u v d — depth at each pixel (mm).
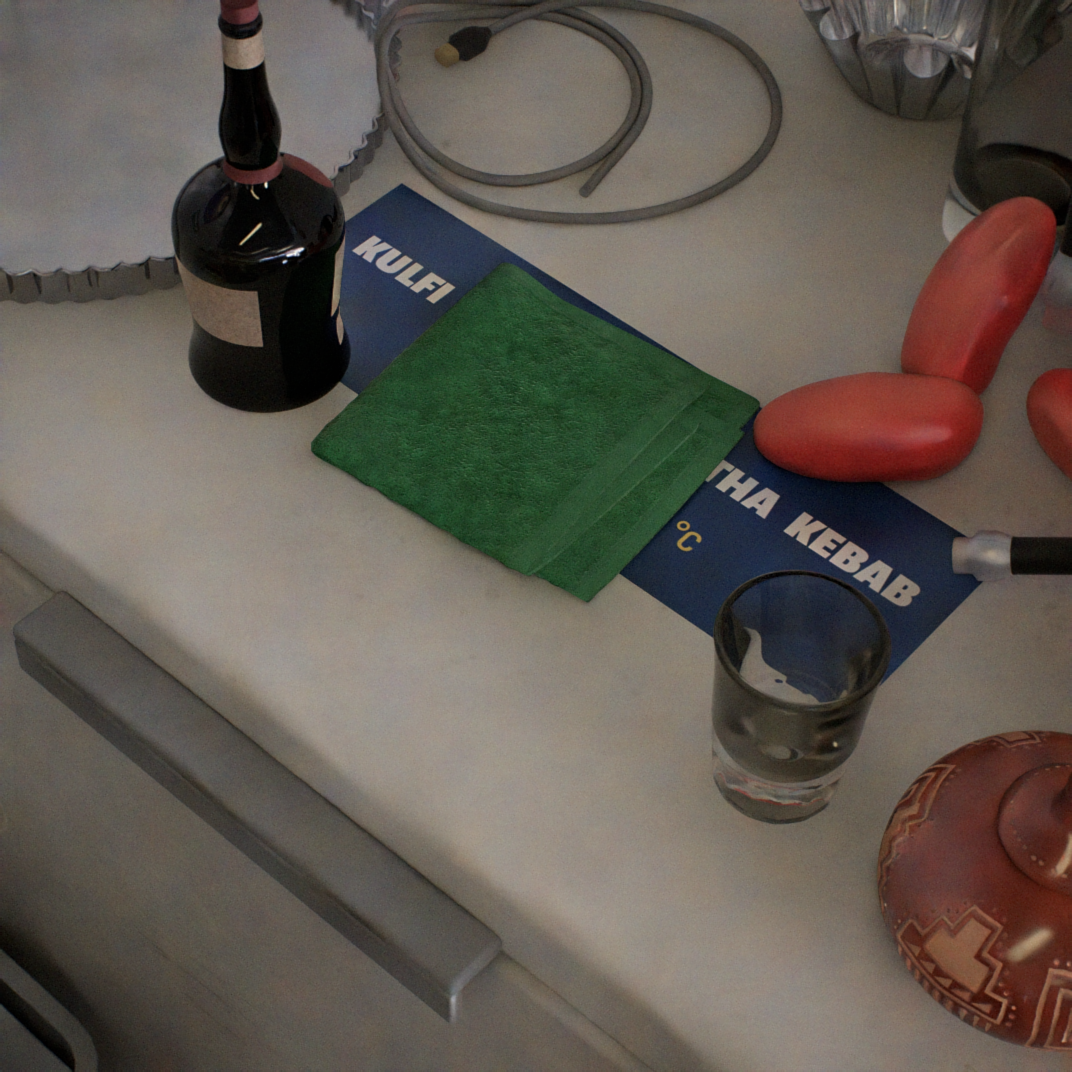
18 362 853
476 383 843
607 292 889
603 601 786
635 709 756
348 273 891
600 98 969
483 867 719
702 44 996
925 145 956
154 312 873
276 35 988
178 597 782
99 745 908
